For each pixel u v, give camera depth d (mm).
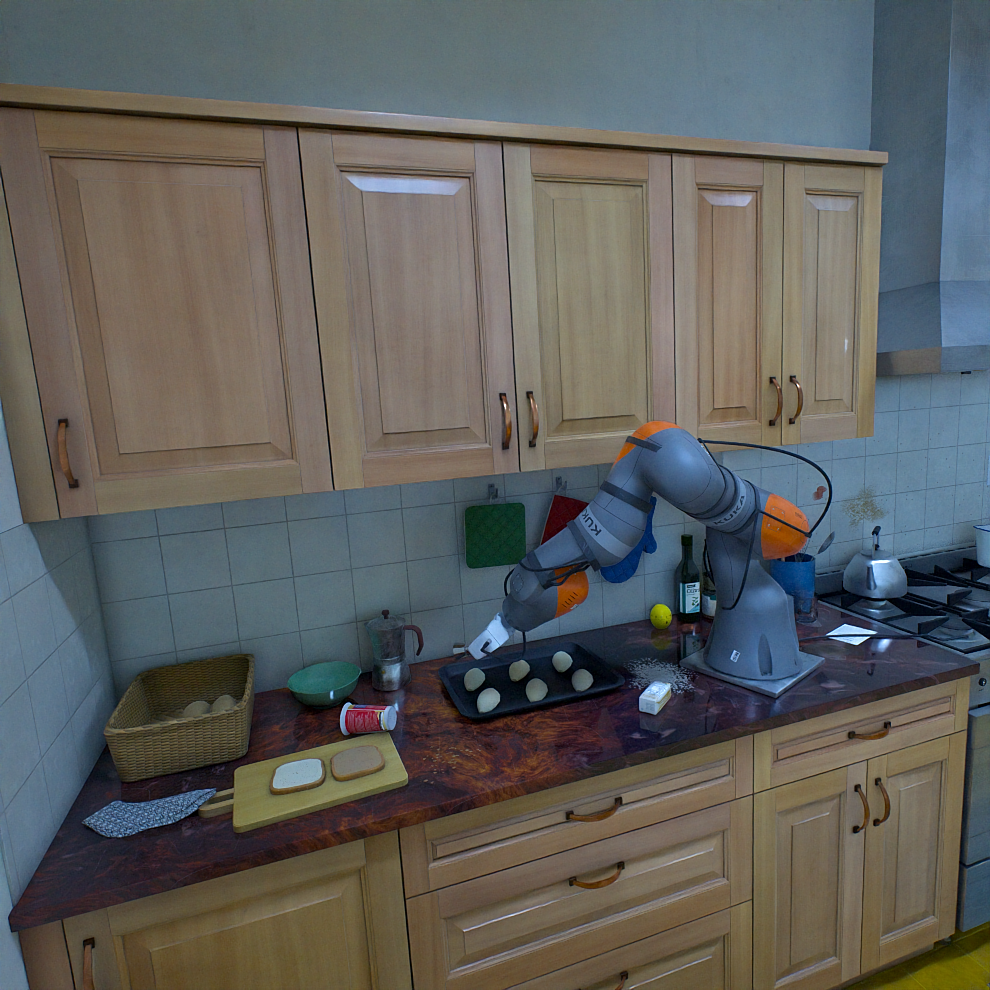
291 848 1068
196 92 1428
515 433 1416
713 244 1514
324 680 1632
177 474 1211
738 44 1838
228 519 1562
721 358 1562
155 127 1126
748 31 1842
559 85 1687
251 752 1356
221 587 1577
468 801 1163
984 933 1810
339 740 1382
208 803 1174
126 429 1174
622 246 1440
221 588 1578
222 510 1555
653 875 1350
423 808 1137
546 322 1415
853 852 1536
